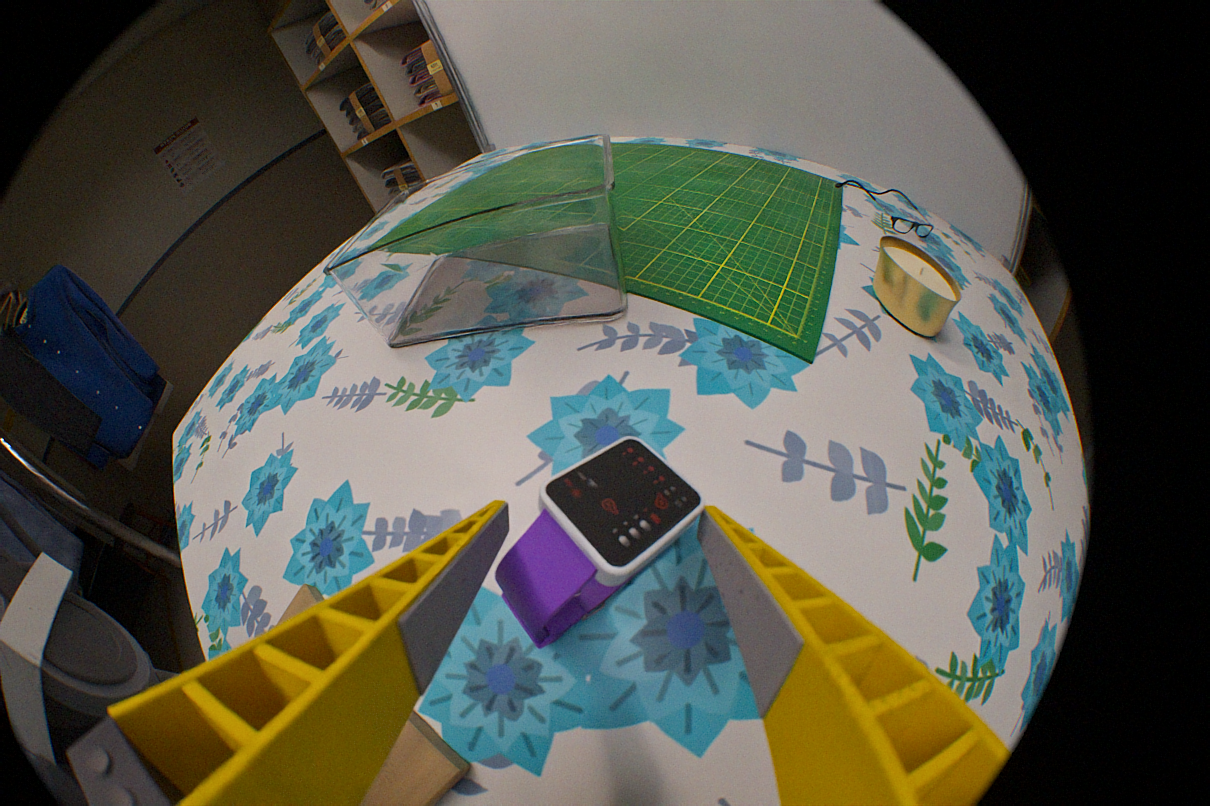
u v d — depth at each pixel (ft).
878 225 0.625
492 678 0.422
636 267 0.763
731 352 0.568
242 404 1.132
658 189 0.996
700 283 0.673
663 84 1.136
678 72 1.013
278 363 1.177
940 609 0.216
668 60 0.970
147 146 1.813
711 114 1.150
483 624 0.467
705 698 0.327
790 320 0.550
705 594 0.396
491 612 0.474
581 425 0.589
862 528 0.344
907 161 0.492
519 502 0.552
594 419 0.587
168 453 4.791
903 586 0.272
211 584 0.691
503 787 0.332
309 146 4.390
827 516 0.377
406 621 0.170
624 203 0.982
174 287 3.802
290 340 1.254
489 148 2.167
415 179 3.562
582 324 0.719
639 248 0.806
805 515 0.392
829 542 0.359
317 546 0.635
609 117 1.531
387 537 0.594
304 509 0.701
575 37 1.064
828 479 0.400
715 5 0.475
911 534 0.297
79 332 1.395
